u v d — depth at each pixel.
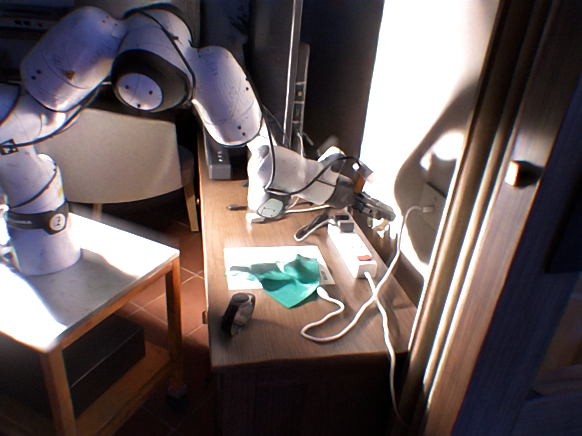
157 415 1.306
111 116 1.640
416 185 1.061
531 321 0.441
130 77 0.675
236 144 0.852
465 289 0.649
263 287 0.956
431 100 0.989
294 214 1.305
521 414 0.514
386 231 1.229
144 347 1.203
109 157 1.725
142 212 2.458
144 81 0.678
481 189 0.621
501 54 0.566
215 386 1.133
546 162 0.358
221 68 0.741
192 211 2.248
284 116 1.273
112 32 0.715
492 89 0.585
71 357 1.059
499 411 0.500
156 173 1.873
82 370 1.026
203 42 3.469
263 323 0.860
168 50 0.708
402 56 1.121
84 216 2.362
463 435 0.505
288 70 1.214
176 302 1.145
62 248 0.976
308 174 0.939
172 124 1.814
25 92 0.840
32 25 2.812
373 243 1.319
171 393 1.286
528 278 0.412
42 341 0.789
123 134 1.695
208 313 0.875
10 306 0.861
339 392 0.889
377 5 1.265
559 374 0.548
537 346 0.462
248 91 0.796
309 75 1.999
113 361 1.096
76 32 0.694
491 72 0.581
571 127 0.346
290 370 0.825
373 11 1.293
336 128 1.639
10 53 3.251
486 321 0.434
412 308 0.942
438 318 0.754
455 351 0.485
